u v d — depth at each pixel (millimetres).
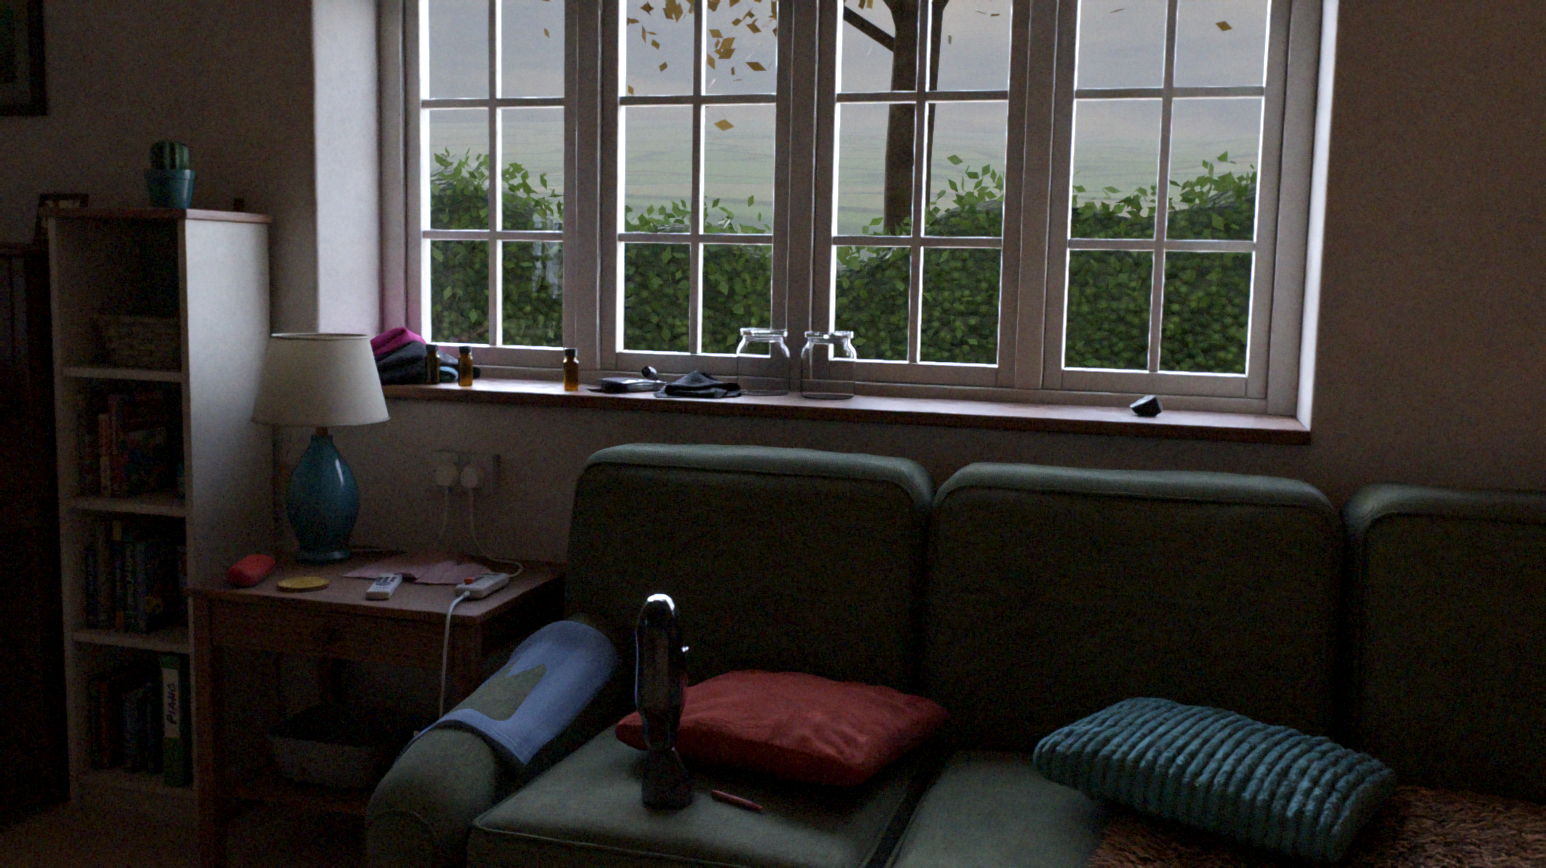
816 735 2003
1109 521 2338
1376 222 2395
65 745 3005
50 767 2967
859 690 2212
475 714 2114
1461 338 2376
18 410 2871
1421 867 1751
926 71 2870
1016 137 2823
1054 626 2333
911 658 2450
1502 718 2137
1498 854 1806
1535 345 2345
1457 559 2182
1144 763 1837
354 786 2676
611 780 2036
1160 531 2312
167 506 2835
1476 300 2364
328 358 2726
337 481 2803
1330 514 2272
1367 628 2231
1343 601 2300
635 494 2570
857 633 2427
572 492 2883
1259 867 1740
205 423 2834
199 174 3060
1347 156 2397
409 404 2971
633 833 1861
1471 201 2350
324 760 2673
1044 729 2326
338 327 3091
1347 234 2410
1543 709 2121
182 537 3020
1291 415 2701
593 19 3036
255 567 2627
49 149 3167
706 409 2754
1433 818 1931
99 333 2967
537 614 2776
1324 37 2557
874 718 2082
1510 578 2157
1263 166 2696
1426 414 2405
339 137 3057
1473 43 2324
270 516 3058
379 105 3204
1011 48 2808
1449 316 2378
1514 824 1932
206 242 2808
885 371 2952
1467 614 2165
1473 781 2145
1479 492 2274
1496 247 2347
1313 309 2495
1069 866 1779
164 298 3085
